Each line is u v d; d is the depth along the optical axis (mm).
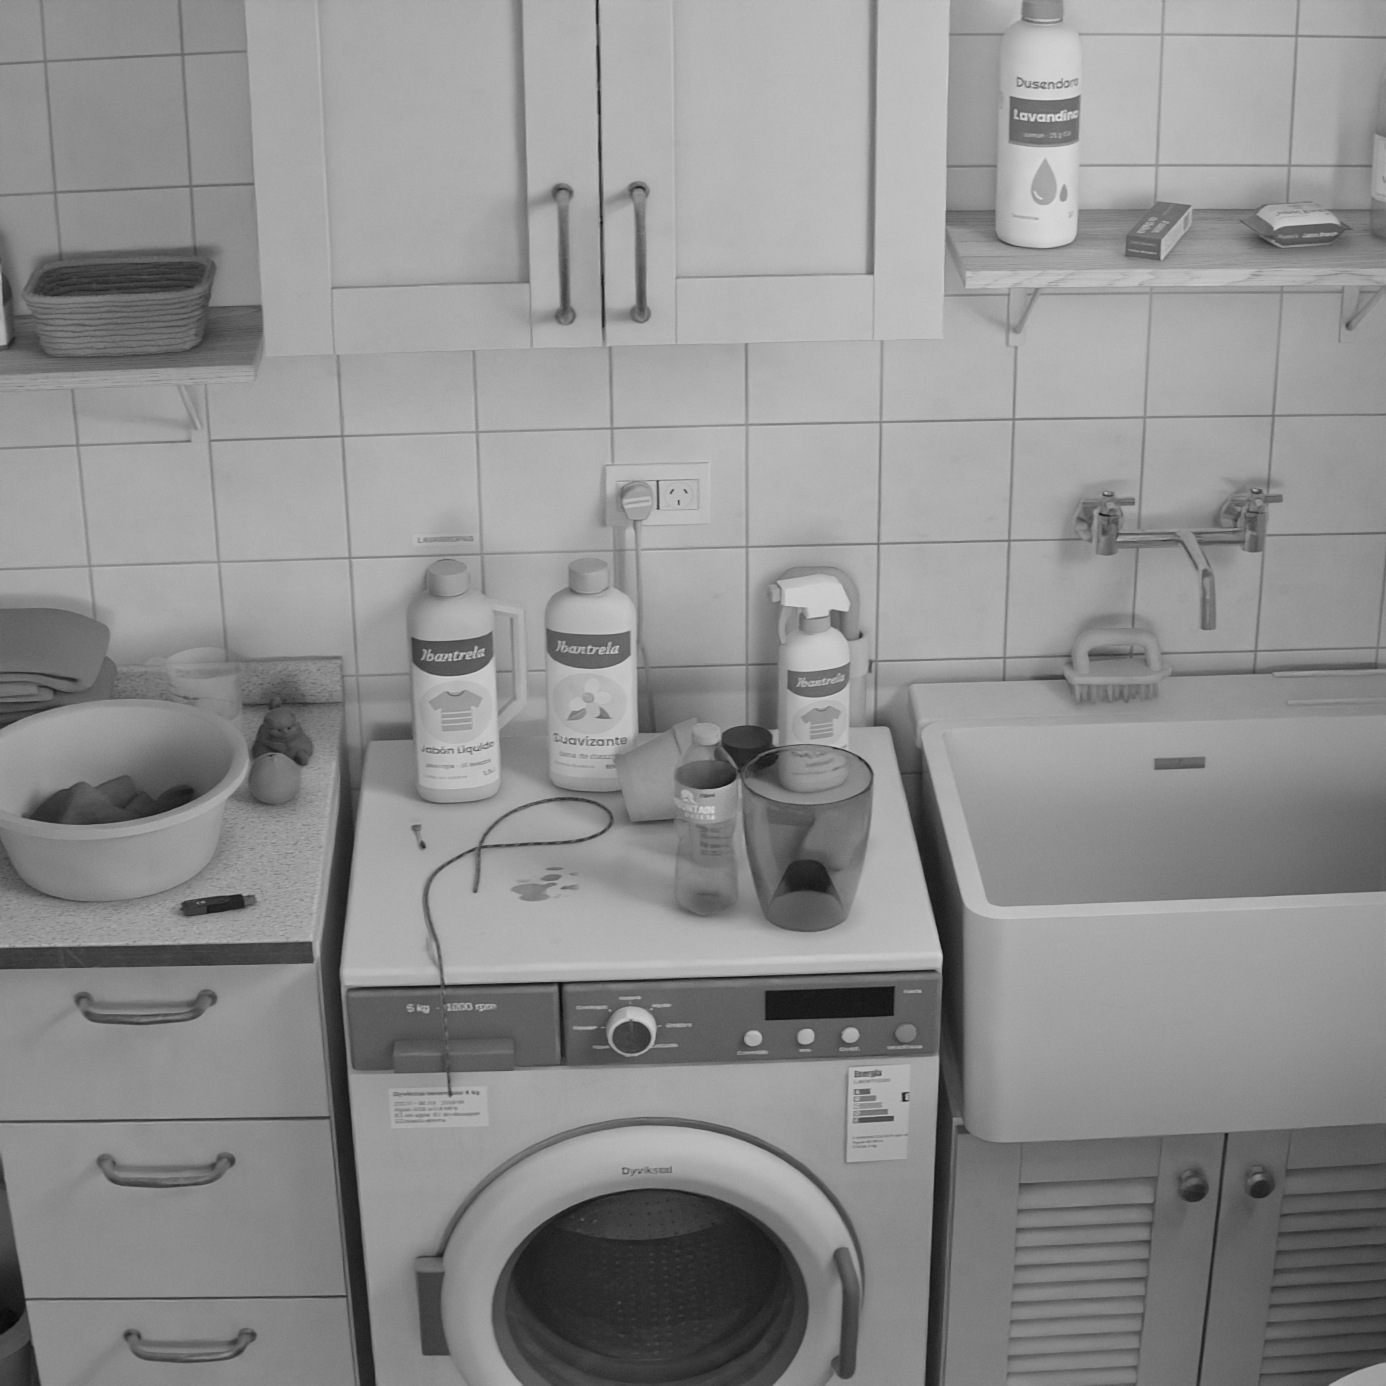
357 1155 3011
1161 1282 3215
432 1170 3023
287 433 3266
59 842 2915
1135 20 3102
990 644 3426
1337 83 3143
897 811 3201
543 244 2873
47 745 3116
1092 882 3405
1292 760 3355
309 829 3110
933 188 2867
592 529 3337
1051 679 3450
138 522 3303
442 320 2902
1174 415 3310
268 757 3148
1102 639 3341
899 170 2857
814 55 2809
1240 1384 3290
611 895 3041
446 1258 3044
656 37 2785
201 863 3018
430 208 2858
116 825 2894
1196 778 3357
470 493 3309
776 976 2940
